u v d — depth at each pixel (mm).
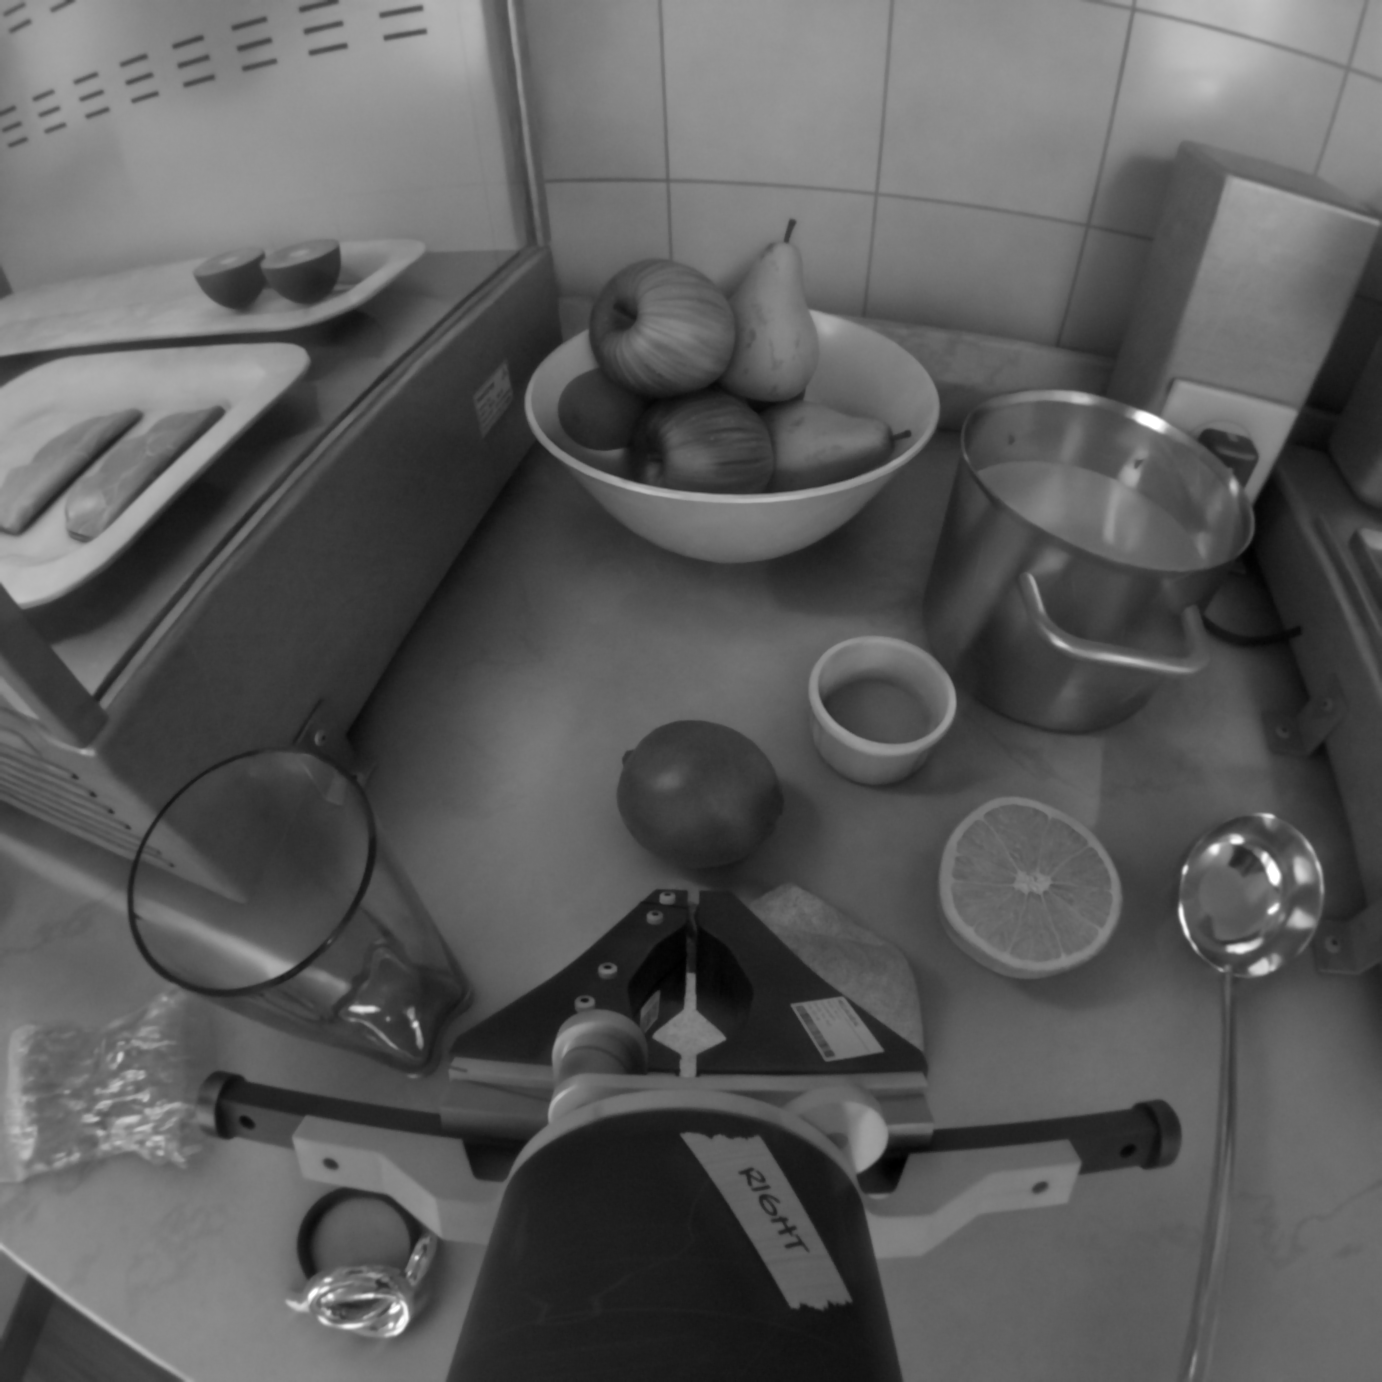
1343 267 297
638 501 371
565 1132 96
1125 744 367
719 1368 55
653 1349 57
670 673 412
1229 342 353
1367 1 262
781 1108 103
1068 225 443
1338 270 300
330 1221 238
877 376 463
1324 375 449
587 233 542
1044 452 405
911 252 493
